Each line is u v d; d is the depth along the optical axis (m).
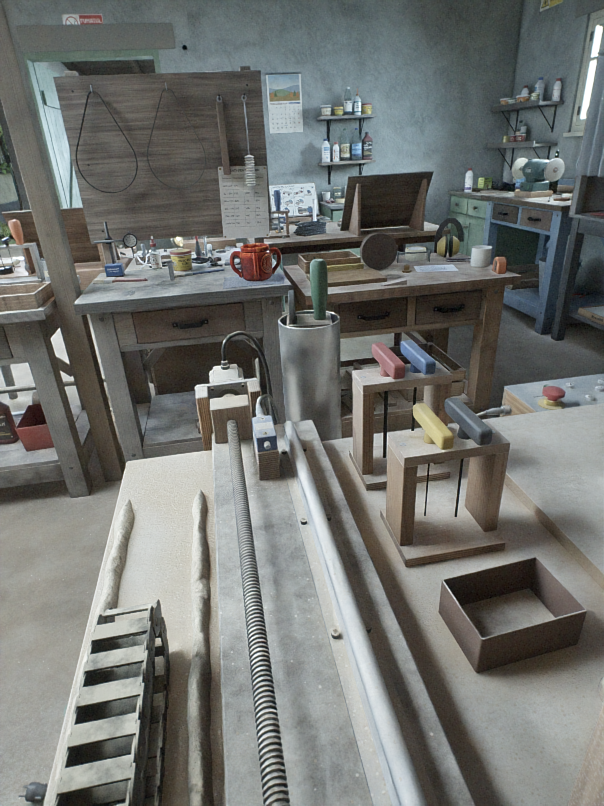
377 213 2.651
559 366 3.182
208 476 0.715
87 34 3.933
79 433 2.287
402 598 0.520
